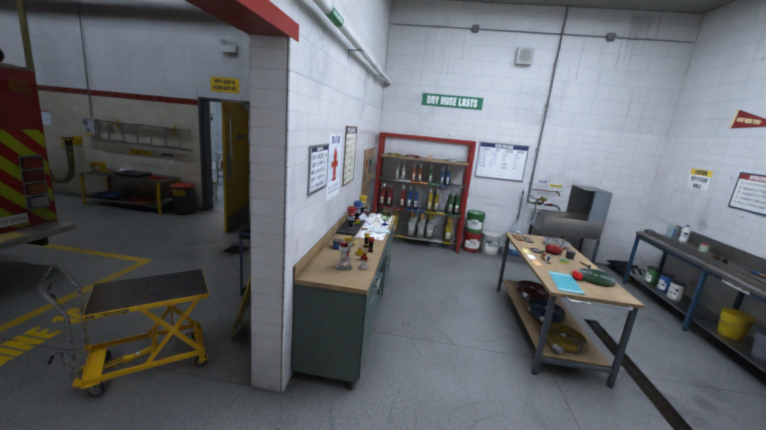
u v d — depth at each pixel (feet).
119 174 19.696
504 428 7.493
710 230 13.577
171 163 20.816
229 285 12.487
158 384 7.783
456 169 18.496
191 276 8.719
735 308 11.890
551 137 17.439
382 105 18.255
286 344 7.722
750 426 8.212
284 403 7.595
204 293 7.983
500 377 9.066
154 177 19.842
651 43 15.866
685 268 14.584
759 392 9.450
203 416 7.084
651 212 17.136
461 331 10.993
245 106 18.368
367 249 9.782
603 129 17.017
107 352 8.315
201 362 8.418
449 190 18.825
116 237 15.854
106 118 20.720
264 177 6.672
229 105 16.807
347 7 9.287
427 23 16.994
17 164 10.985
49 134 21.544
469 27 16.773
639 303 8.437
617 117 16.799
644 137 16.840
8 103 10.557
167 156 20.742
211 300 11.398
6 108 10.523
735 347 10.542
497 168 18.148
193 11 18.469
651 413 8.322
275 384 7.853
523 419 7.782
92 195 20.379
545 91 16.974
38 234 11.044
